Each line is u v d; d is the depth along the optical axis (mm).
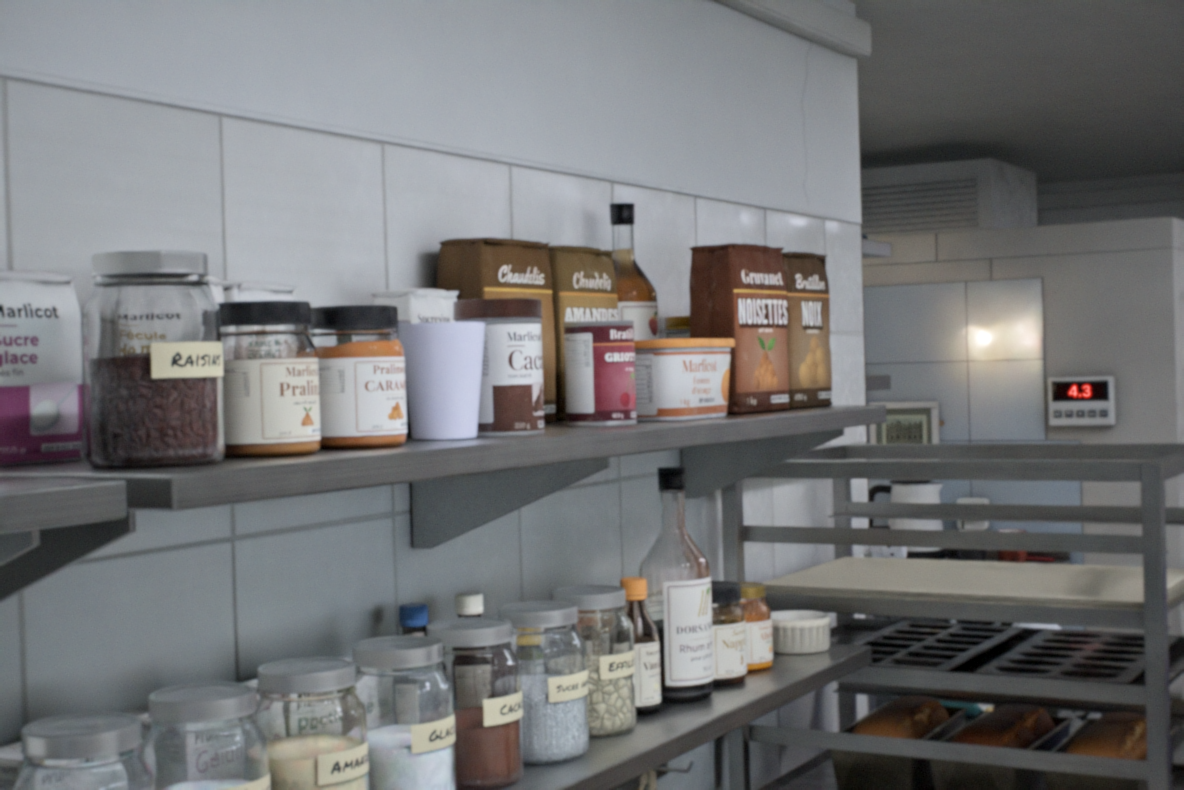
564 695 1618
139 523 1439
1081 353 4372
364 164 1725
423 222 1814
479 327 1468
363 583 1711
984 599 2254
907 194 5068
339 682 1331
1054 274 4402
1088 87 4011
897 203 5081
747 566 2536
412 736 1413
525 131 2007
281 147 1611
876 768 2387
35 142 1347
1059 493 4405
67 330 1258
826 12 2775
